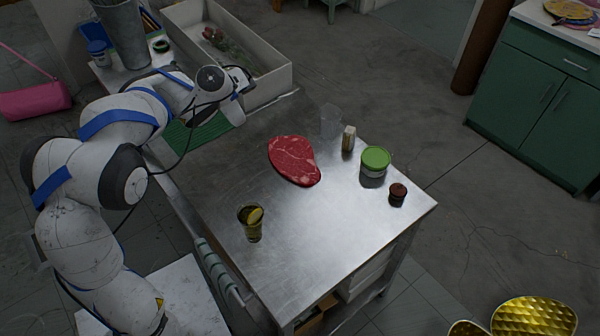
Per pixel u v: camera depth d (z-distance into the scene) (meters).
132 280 0.858
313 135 1.604
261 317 1.781
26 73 3.294
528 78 2.285
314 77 3.230
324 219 1.350
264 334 1.734
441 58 3.371
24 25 3.754
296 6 3.944
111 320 0.823
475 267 2.167
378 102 3.028
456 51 3.432
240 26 1.900
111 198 0.653
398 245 1.642
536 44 2.159
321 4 3.963
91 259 0.704
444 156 2.675
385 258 1.708
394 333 1.952
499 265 2.173
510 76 2.367
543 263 2.179
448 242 2.264
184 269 1.273
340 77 3.226
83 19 2.890
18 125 2.906
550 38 2.089
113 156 0.666
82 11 2.853
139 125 0.745
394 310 2.022
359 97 3.067
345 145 1.520
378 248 1.279
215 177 1.471
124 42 1.764
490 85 2.502
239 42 1.997
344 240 1.299
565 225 2.329
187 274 1.262
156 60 1.936
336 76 3.235
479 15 2.630
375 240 1.298
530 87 2.302
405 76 3.224
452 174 2.576
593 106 2.084
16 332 1.979
